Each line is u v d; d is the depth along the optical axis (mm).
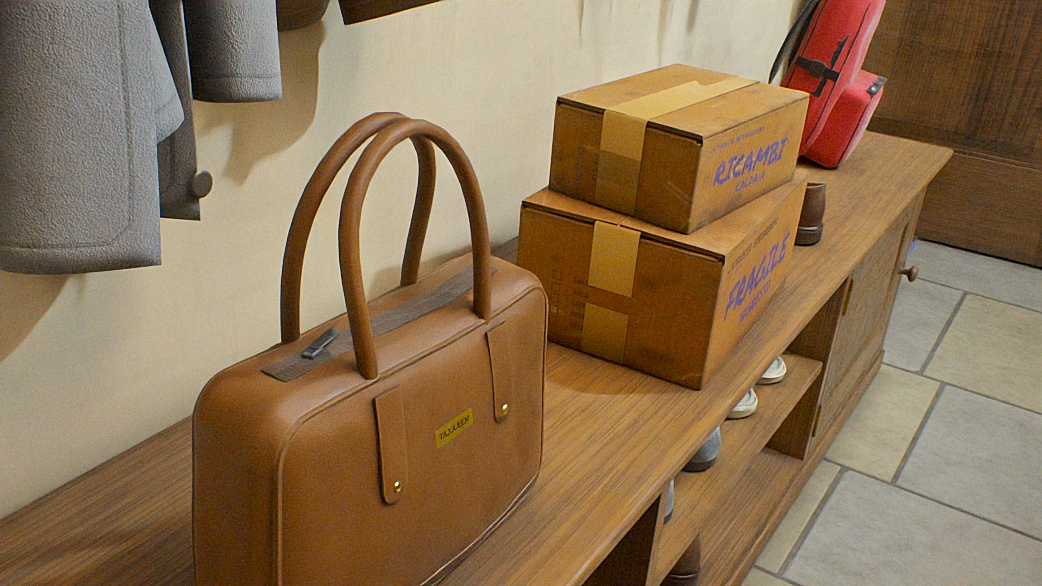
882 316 1852
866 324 1702
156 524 747
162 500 773
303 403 539
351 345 594
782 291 1192
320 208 954
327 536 566
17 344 716
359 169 542
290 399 536
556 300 1016
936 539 1527
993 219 2530
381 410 571
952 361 2048
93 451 807
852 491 1624
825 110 1575
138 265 549
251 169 861
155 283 808
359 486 574
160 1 559
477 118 1140
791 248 1166
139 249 546
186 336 856
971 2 2379
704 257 913
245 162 852
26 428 745
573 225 973
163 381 849
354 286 546
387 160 1021
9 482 747
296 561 557
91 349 774
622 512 796
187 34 601
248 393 542
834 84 1551
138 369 821
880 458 1716
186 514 760
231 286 884
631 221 955
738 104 994
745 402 1325
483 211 632
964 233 2580
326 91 911
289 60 860
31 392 739
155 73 538
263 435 527
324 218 964
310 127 908
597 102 966
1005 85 2406
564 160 998
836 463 1697
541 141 1286
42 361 739
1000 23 2363
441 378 617
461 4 1047
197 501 573
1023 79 2381
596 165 974
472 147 1150
